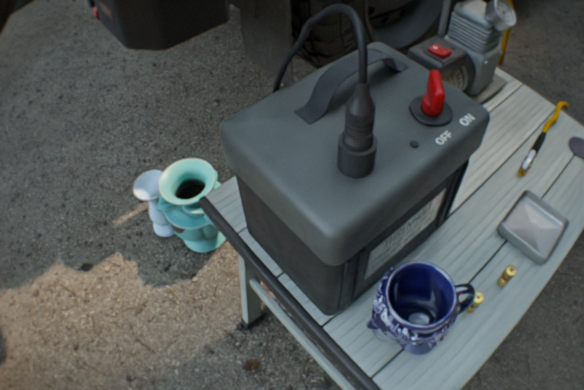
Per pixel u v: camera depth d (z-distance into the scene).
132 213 1.227
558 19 1.952
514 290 0.533
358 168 0.380
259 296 0.932
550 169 0.663
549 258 0.535
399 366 0.482
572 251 1.091
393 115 0.441
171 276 1.098
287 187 0.388
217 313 1.033
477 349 0.488
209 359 0.960
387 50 0.516
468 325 0.507
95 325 1.007
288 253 0.491
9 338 0.968
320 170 0.397
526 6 2.017
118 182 1.300
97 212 1.232
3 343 0.956
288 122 0.438
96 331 0.997
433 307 0.485
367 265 0.473
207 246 1.132
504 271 0.518
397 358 0.489
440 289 0.460
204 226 1.020
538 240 0.573
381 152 0.409
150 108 1.516
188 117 1.473
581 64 1.683
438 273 0.447
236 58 1.682
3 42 2.019
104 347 0.971
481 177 0.656
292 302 0.539
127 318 1.020
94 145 1.413
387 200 0.380
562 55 1.717
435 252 0.576
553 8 2.035
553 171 0.659
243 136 0.428
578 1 2.145
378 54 0.451
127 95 1.574
